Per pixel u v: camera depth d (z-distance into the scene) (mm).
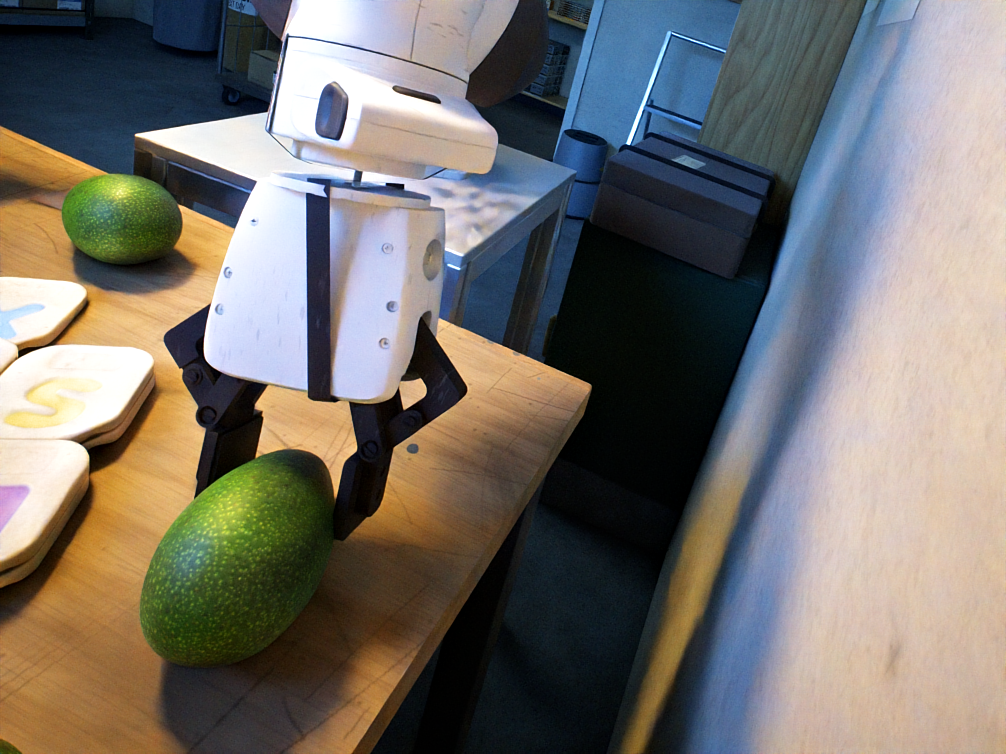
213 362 294
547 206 898
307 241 283
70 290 429
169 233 479
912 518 193
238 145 704
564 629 1222
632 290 1313
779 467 441
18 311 401
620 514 1445
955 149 294
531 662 1146
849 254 474
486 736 1019
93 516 306
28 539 271
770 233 1588
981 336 191
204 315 309
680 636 643
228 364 294
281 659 275
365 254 292
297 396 416
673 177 1260
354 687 273
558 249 2815
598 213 1263
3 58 2888
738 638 373
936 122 351
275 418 394
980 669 132
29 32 3291
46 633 258
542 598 1267
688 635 588
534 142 4274
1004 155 228
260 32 3465
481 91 422
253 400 322
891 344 282
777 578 332
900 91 516
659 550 1441
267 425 387
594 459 1428
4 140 597
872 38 972
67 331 407
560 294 2442
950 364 207
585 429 1416
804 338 544
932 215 292
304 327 291
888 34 765
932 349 229
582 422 1414
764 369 777
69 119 2537
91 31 3464
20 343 375
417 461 397
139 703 246
